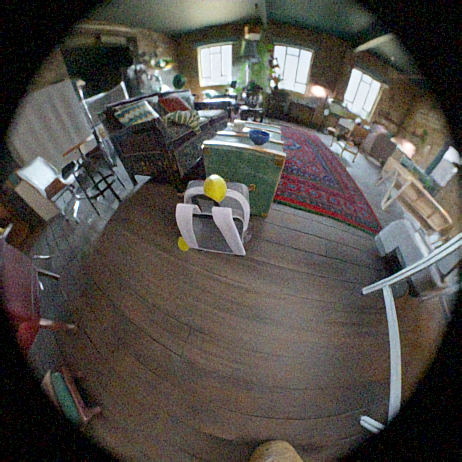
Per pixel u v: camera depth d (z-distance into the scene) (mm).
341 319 470
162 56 2543
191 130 942
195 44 2668
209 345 459
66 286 488
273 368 386
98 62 1662
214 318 537
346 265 661
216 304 578
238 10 1284
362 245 745
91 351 316
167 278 646
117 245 753
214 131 1363
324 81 2574
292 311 541
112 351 359
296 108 3525
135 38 1385
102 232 819
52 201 775
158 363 381
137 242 777
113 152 2302
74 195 871
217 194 331
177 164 885
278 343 455
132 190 1159
